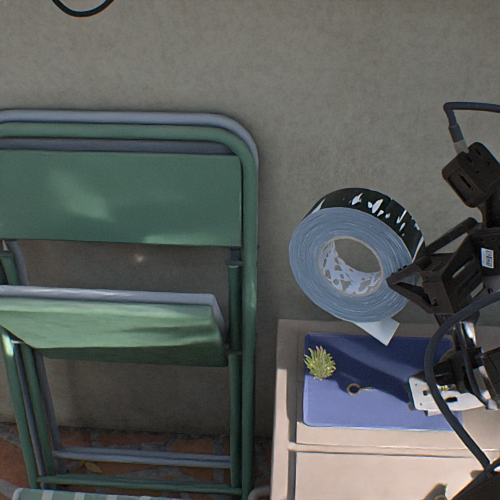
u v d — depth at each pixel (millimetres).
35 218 1236
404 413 1134
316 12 1048
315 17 1053
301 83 1126
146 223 1229
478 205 749
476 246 773
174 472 1702
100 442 1752
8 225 1246
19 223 1243
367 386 1167
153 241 1244
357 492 1053
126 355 1391
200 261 1386
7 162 1191
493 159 754
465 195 745
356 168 1225
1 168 1196
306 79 1121
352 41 1074
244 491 1506
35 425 1525
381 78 1112
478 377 955
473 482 612
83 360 1464
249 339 1324
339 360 1200
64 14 1069
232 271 1264
